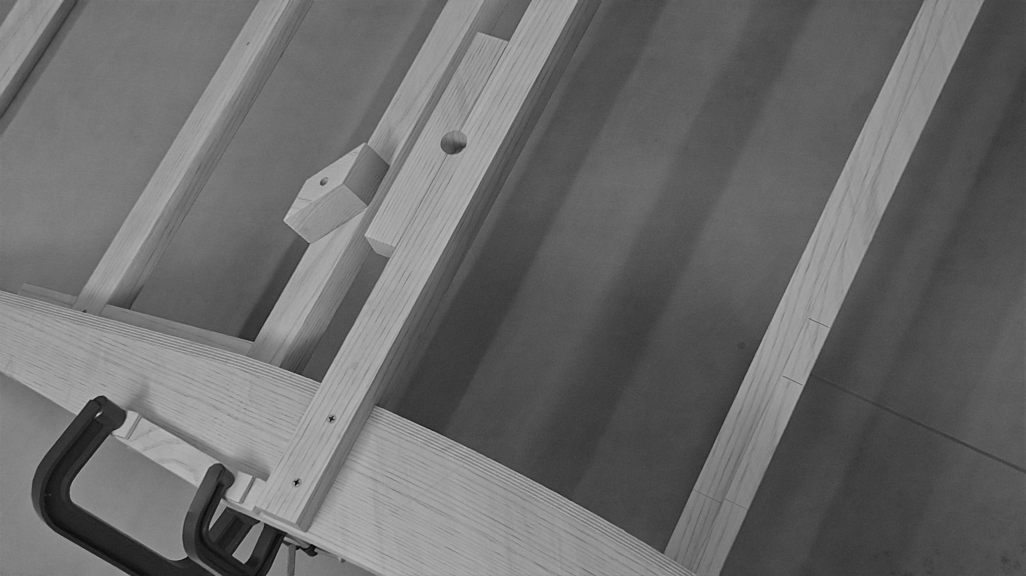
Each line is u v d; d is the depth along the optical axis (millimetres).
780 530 1897
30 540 1892
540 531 1400
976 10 1838
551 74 1532
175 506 1904
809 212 2019
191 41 2089
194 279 1990
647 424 1935
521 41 1525
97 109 2060
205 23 2097
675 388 1949
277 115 2058
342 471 1417
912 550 1890
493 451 1924
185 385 1522
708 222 2014
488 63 1523
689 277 1992
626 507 1904
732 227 2012
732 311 1979
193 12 2102
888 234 2010
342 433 1401
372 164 1590
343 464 1419
